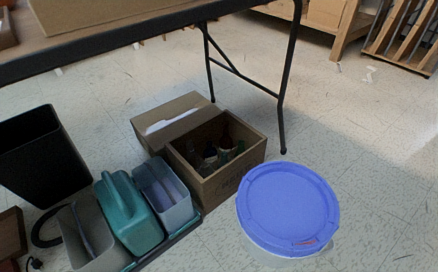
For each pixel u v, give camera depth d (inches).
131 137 49.86
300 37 85.00
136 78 67.68
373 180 39.96
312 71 67.10
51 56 10.70
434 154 43.51
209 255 32.21
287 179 29.83
